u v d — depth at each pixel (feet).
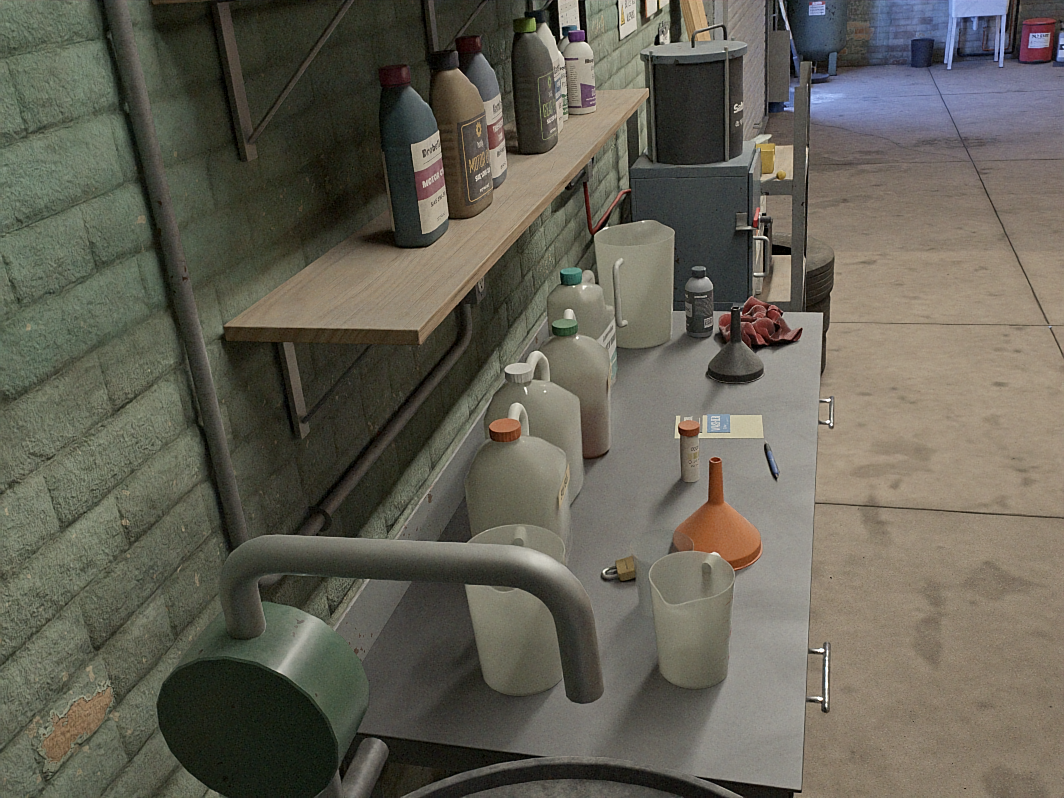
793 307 11.256
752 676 4.636
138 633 3.513
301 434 4.462
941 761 7.892
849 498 11.384
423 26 5.739
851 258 18.690
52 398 3.085
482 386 6.944
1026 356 14.315
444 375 6.015
